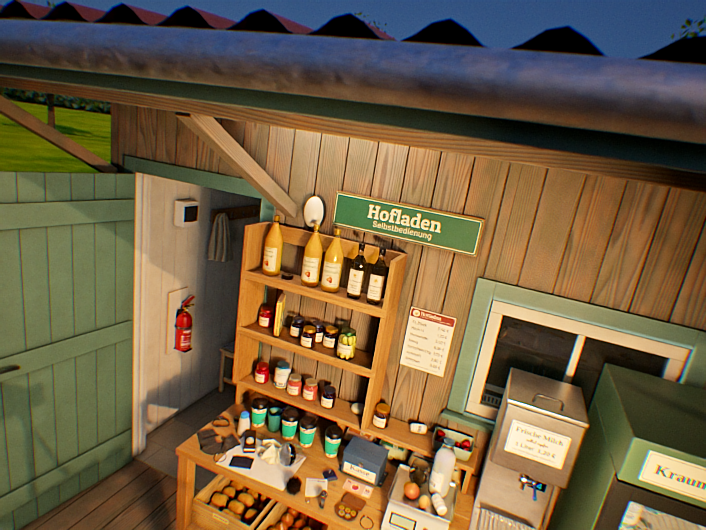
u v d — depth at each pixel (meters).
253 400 2.229
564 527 1.725
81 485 2.721
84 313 2.451
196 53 0.798
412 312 2.098
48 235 2.173
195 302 3.518
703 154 0.637
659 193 1.644
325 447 2.105
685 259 1.655
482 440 2.104
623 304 1.764
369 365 2.084
